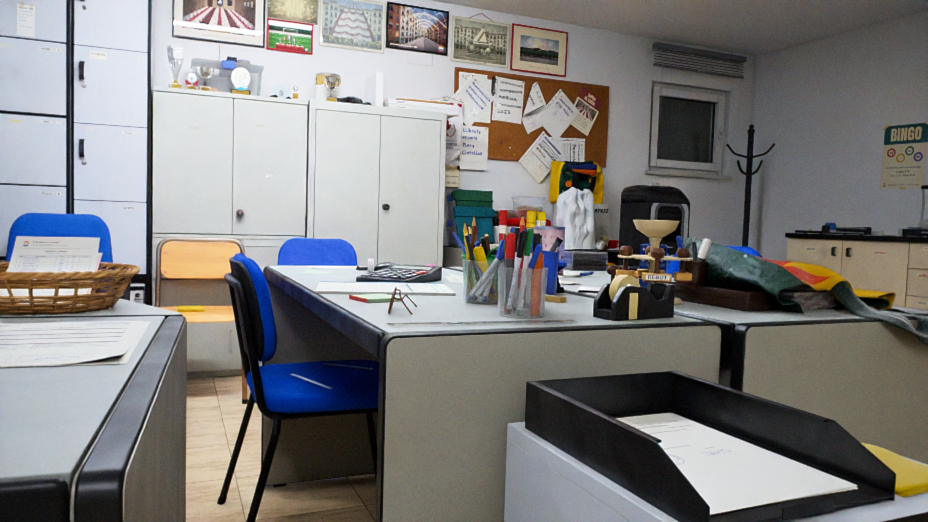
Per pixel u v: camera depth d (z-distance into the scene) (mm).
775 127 5421
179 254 3499
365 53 4345
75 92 3374
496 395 993
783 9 4437
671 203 4059
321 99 4012
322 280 1725
